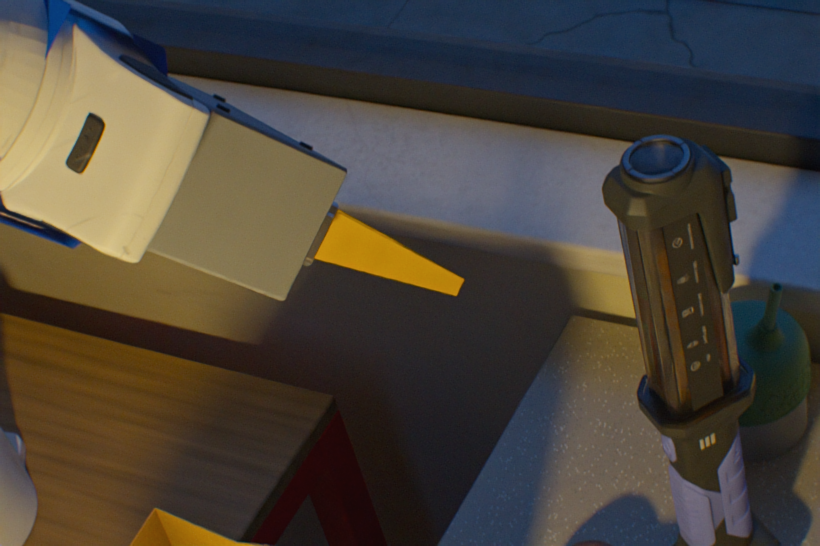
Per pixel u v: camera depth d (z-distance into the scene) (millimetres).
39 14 708
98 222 696
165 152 692
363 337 1569
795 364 1213
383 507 1741
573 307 1419
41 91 702
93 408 1566
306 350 1620
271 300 1592
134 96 698
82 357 1613
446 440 1618
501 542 1259
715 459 1096
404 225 1407
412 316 1518
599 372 1350
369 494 1736
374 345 1569
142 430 1535
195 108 695
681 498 1123
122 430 1540
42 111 704
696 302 1014
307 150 786
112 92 703
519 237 1360
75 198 703
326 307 1563
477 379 1537
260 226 782
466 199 1399
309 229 799
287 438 1494
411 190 1420
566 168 1400
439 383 1565
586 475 1285
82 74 710
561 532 1254
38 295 1762
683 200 961
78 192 702
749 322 1228
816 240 1291
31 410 1580
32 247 1709
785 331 1220
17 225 729
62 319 1772
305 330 1600
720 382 1060
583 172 1393
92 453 1528
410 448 1652
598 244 1335
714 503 1119
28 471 1529
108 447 1529
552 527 1259
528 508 1275
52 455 1536
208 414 1532
